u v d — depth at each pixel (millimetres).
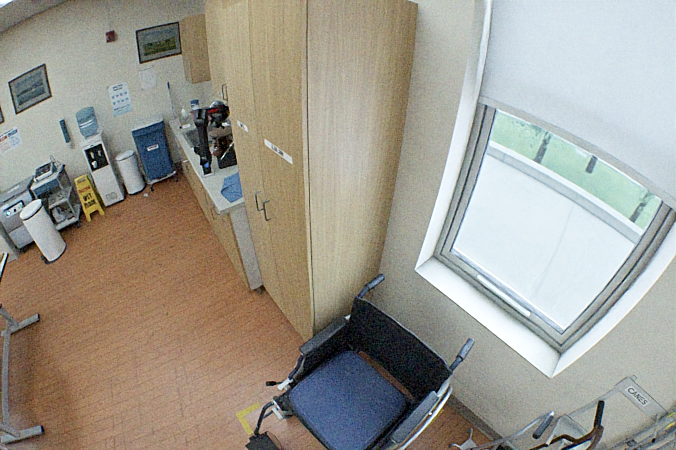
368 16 682
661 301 370
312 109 749
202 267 2311
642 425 345
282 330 1875
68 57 1953
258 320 1929
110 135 2869
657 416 283
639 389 402
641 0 232
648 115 375
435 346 1375
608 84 455
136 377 1409
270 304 2052
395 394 1032
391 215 1317
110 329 1666
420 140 1015
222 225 1895
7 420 552
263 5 679
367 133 940
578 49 488
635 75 366
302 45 624
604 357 561
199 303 2003
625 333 489
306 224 982
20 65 1480
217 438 1199
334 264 1232
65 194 2335
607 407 526
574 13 440
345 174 976
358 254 1323
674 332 312
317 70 690
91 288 1948
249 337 1808
